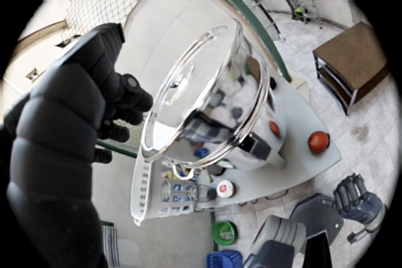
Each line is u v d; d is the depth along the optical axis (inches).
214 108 3.40
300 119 10.95
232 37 2.74
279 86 14.63
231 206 49.60
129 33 12.38
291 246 3.20
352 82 9.88
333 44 13.06
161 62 18.36
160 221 36.57
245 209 43.41
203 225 47.10
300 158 9.76
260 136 5.97
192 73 5.64
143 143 7.22
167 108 6.84
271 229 4.88
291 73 22.42
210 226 48.97
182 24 13.00
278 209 32.30
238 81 3.29
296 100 11.87
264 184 12.28
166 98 7.54
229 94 3.33
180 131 3.21
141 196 37.83
